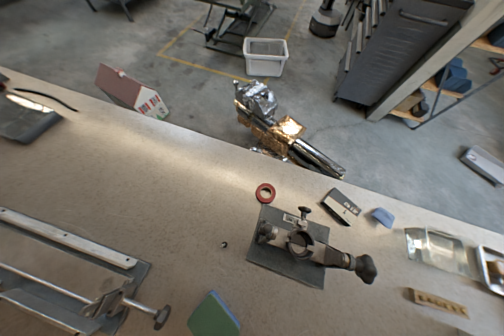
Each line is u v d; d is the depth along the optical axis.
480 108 2.048
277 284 0.358
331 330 0.329
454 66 1.383
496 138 1.829
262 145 1.480
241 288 0.351
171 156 0.483
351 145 1.651
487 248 0.408
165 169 0.463
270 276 0.364
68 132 0.497
